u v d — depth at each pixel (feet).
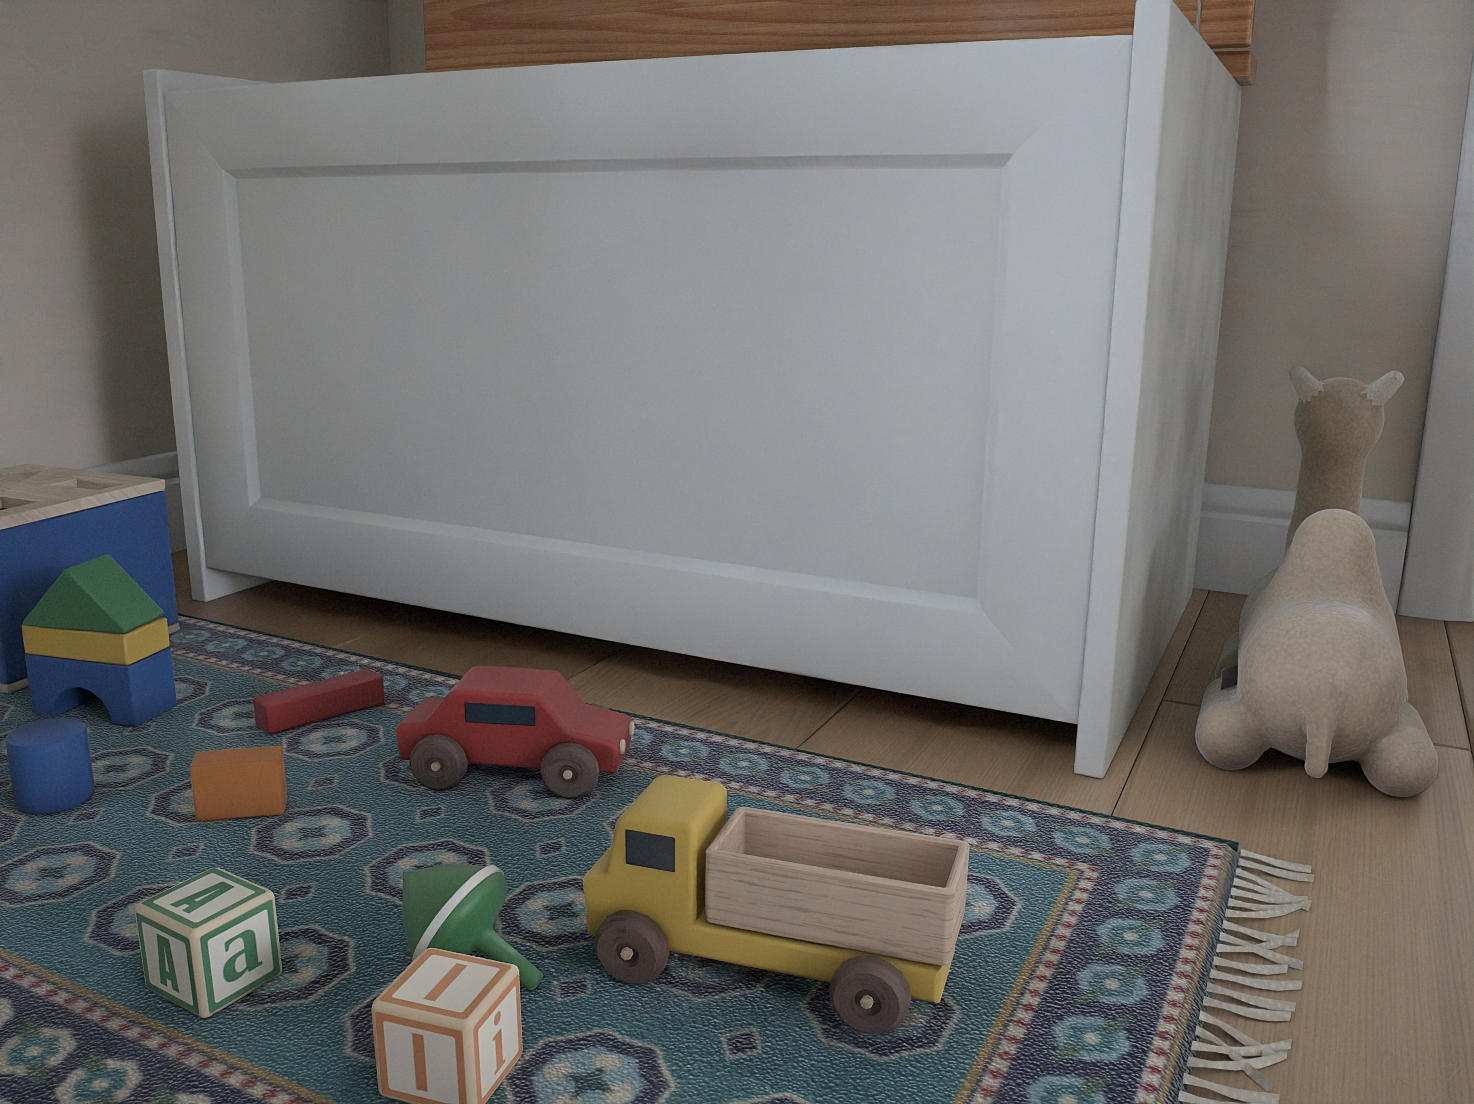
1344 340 3.380
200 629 3.100
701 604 2.698
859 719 2.656
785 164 2.407
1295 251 3.386
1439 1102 1.476
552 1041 1.548
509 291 2.765
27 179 3.380
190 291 3.186
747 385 2.555
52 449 3.555
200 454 3.302
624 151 2.540
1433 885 1.984
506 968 1.477
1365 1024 1.629
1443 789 2.333
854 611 2.538
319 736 2.470
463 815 2.147
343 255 2.956
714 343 2.567
